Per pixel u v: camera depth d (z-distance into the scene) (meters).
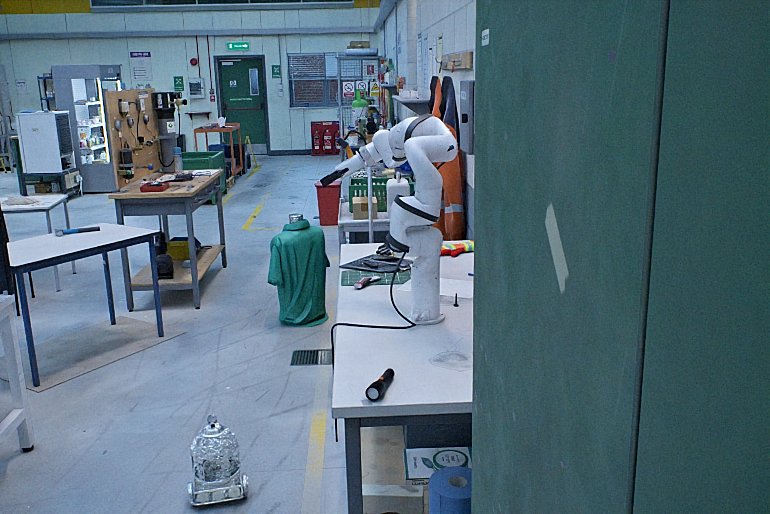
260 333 4.855
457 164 3.762
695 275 0.270
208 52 14.966
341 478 3.092
